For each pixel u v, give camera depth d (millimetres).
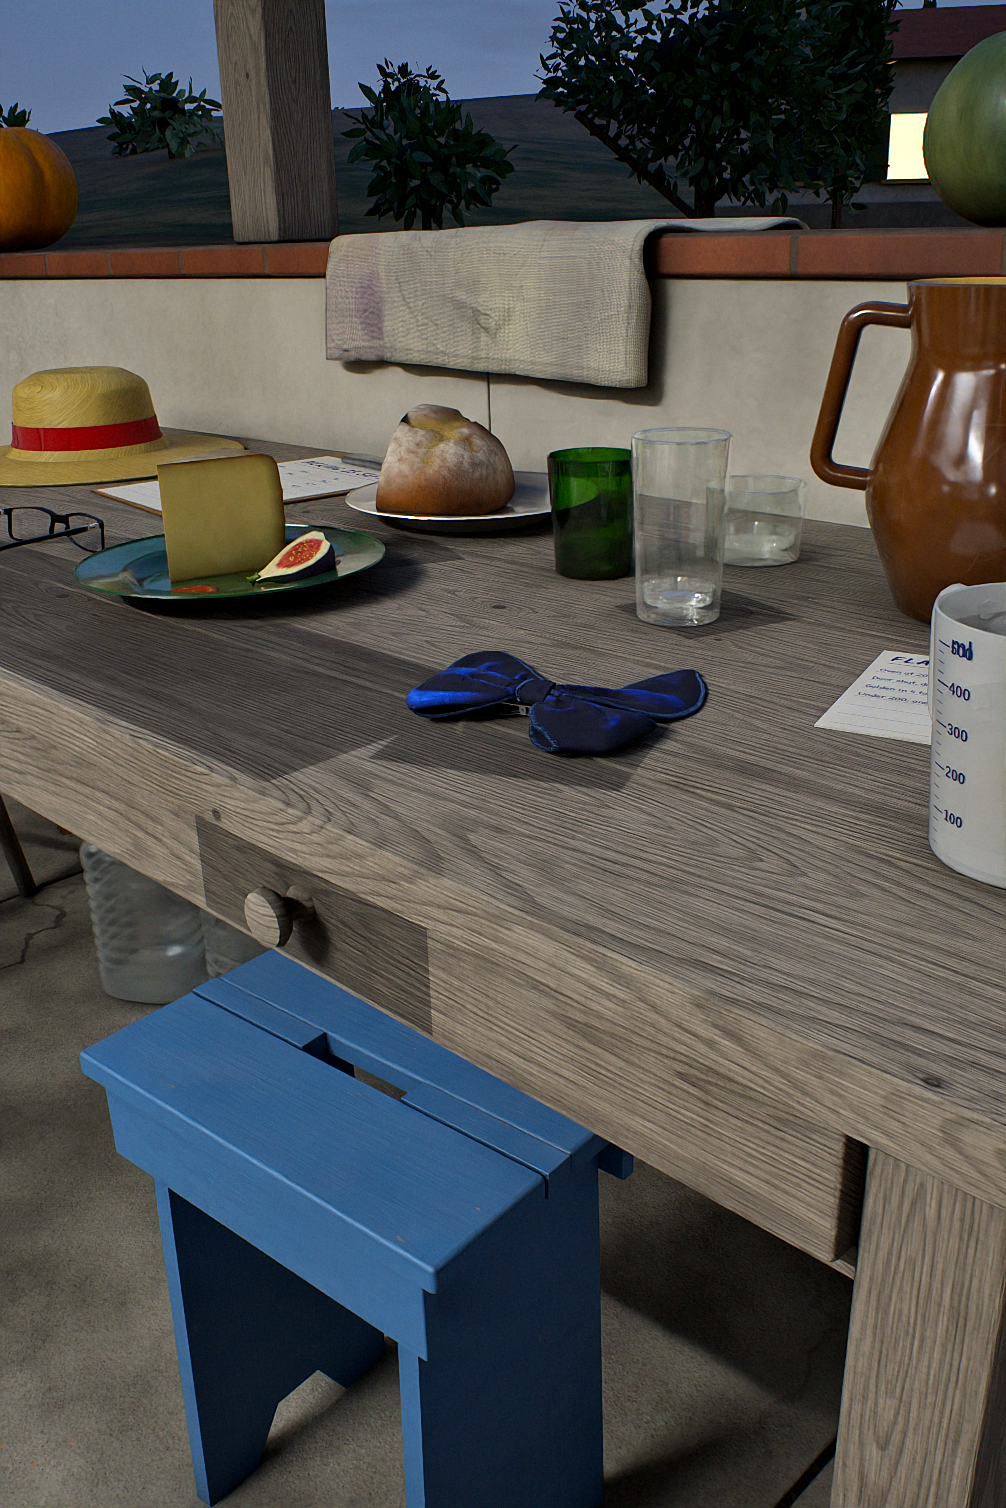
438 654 846
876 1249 495
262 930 678
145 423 1610
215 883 764
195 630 921
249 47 1677
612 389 1364
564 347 1337
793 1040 441
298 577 979
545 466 1461
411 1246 767
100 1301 1326
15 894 2172
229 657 855
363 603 968
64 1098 1647
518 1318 916
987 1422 484
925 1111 410
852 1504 544
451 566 1068
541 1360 957
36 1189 1487
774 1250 1369
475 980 610
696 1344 1255
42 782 902
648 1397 1199
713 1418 1175
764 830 589
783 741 688
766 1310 1292
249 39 1673
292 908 687
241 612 955
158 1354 1260
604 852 573
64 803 886
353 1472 1132
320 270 1617
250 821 656
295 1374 1153
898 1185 478
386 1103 895
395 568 1067
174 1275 1018
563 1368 987
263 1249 886
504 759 677
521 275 1359
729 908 523
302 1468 1137
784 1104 455
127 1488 1121
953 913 514
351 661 838
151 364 1969
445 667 821
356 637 887
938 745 537
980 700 504
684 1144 540
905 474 833
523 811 616
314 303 1662
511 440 1487
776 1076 451
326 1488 1118
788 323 1197
